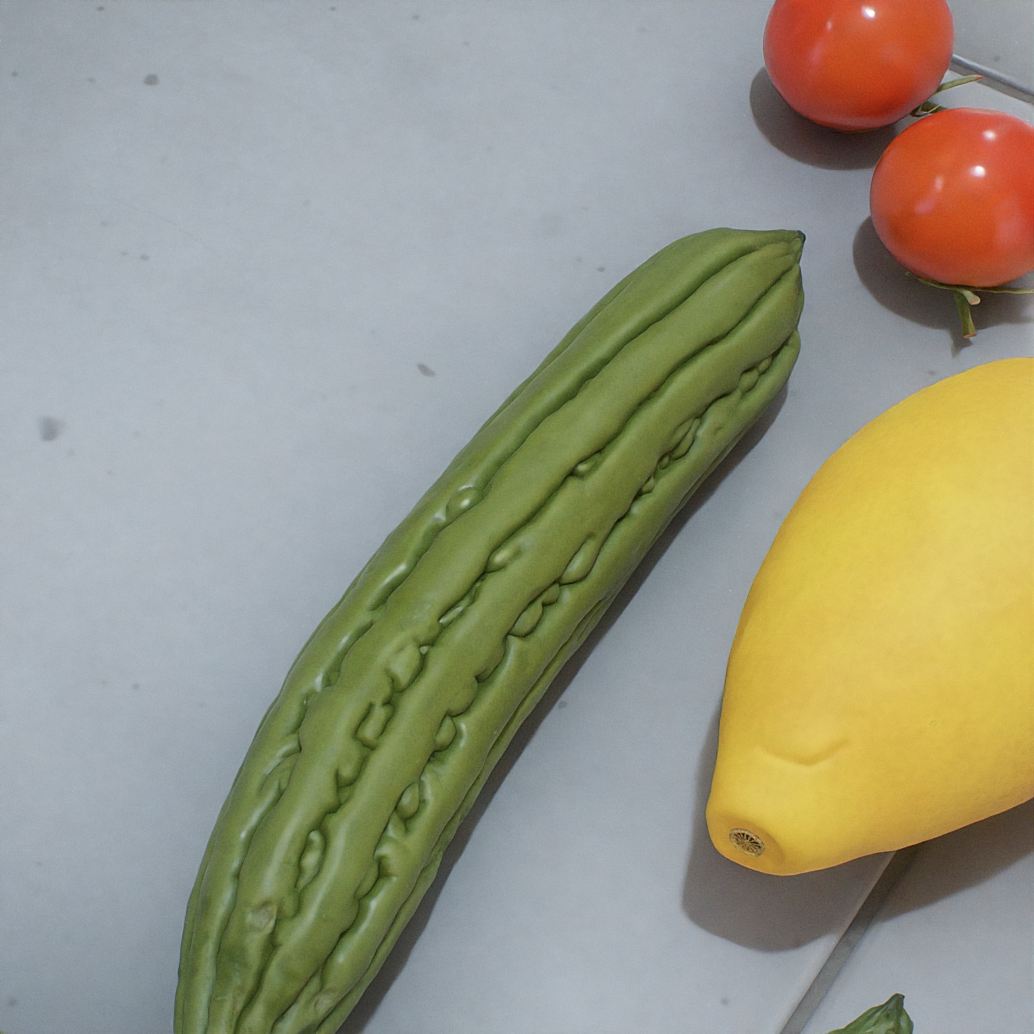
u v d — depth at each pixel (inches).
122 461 19.33
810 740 15.98
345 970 16.10
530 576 17.29
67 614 18.64
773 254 19.07
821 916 17.39
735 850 16.38
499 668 17.19
